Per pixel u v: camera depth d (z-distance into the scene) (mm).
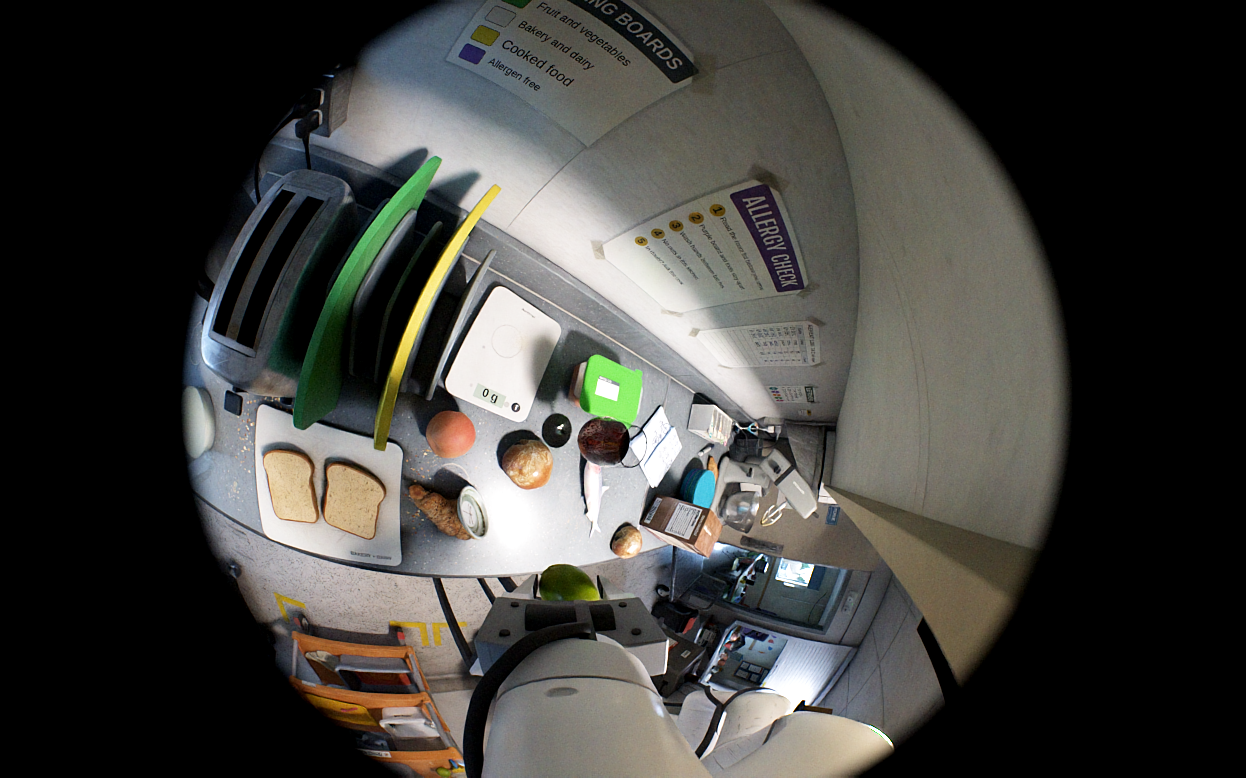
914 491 84
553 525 521
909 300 93
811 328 407
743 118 117
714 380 852
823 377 590
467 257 367
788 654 1586
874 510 99
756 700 116
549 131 162
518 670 58
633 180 226
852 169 104
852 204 151
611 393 547
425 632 753
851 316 327
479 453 409
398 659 441
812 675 1205
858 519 121
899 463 121
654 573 2391
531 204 276
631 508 714
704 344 608
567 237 342
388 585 693
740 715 105
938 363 65
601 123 152
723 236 279
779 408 988
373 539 235
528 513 478
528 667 59
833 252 230
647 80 98
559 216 298
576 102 126
